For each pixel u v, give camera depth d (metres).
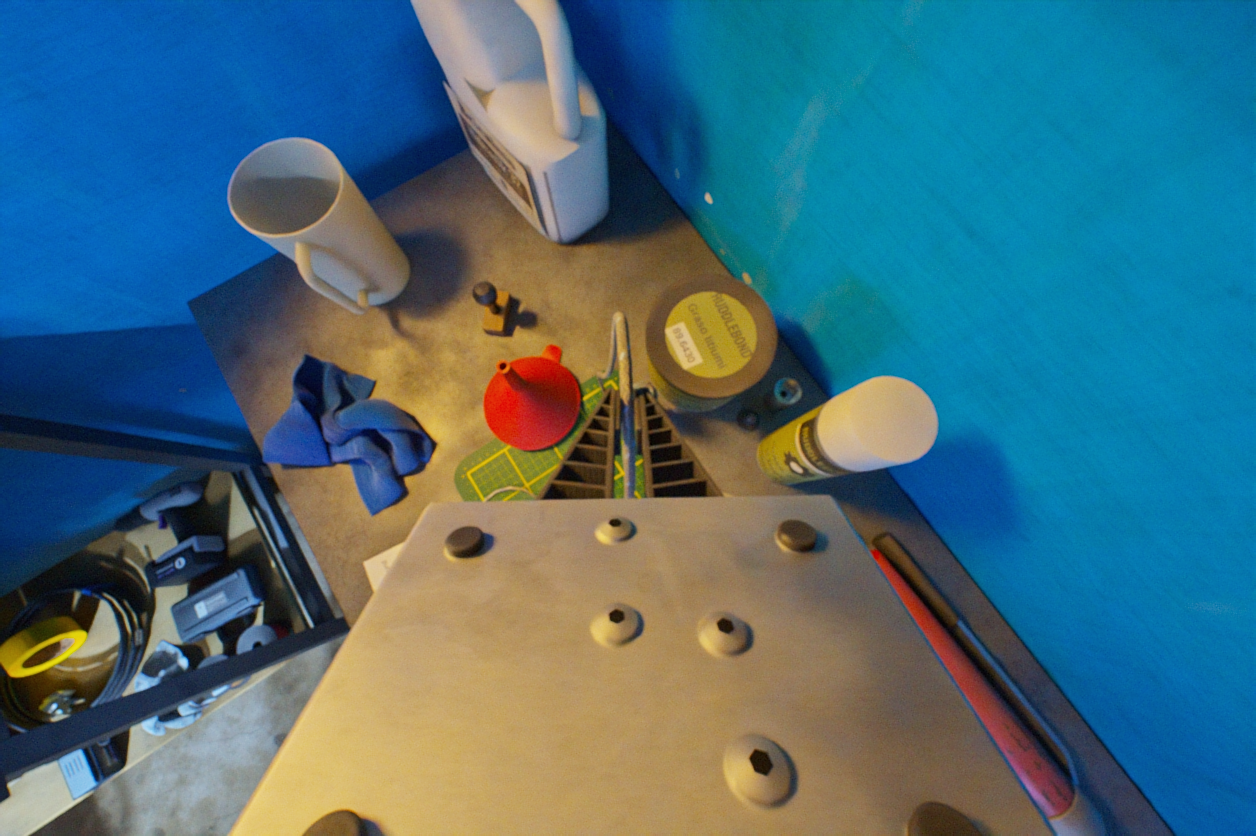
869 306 0.401
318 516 0.507
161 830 1.197
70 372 0.764
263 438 0.526
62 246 0.610
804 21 0.304
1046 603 0.420
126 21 0.477
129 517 1.070
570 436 0.524
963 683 0.421
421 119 0.746
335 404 0.499
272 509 1.143
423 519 0.078
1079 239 0.241
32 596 1.076
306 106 0.636
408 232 0.582
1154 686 0.366
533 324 0.556
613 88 0.571
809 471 0.409
